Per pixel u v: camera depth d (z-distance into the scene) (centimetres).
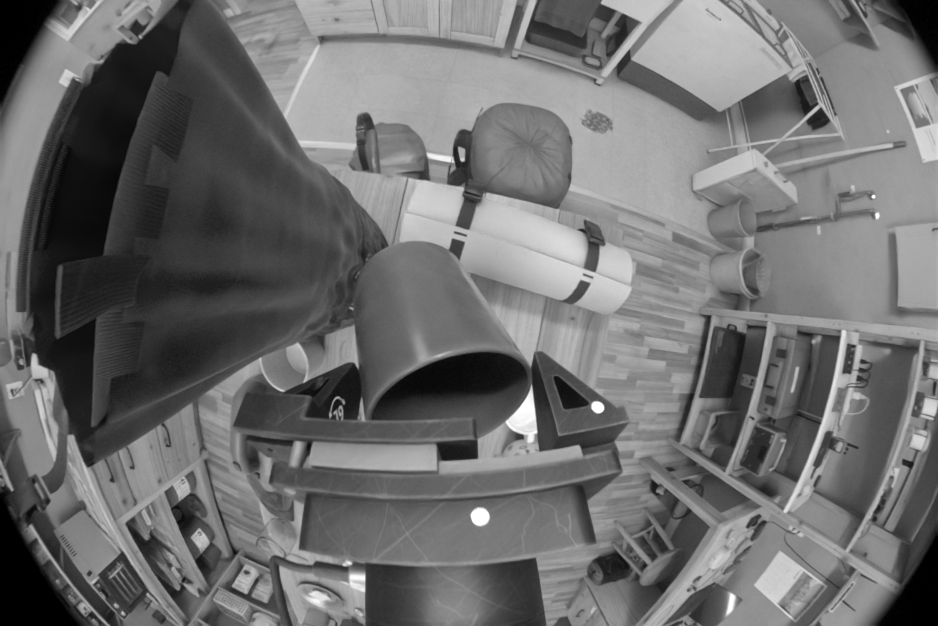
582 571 142.6
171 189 5.4
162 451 74.6
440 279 14.4
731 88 94.8
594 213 131.9
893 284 34.1
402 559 5.2
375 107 119.3
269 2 103.3
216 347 10.4
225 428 116.1
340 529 5.7
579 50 111.7
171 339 7.3
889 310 36.3
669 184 136.3
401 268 15.0
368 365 11.7
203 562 86.5
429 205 39.0
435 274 14.7
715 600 63.1
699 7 58.1
